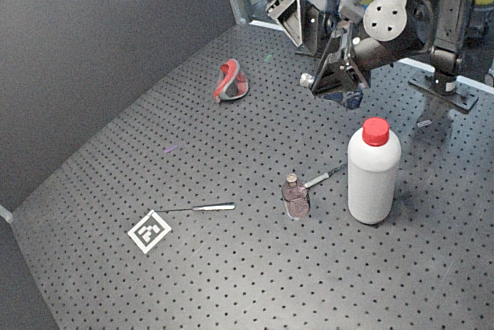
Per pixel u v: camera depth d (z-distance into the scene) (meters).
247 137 0.858
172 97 1.058
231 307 0.589
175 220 0.747
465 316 0.466
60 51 0.842
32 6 0.729
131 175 0.876
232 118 0.919
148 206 0.792
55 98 0.889
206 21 1.174
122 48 0.984
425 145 0.705
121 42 0.972
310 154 0.772
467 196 0.600
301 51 1.031
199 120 0.949
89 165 0.950
